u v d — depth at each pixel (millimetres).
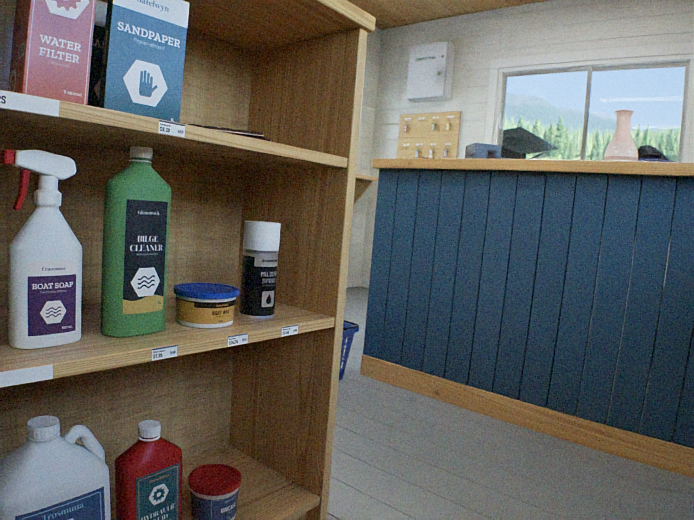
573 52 3409
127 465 729
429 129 4190
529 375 1663
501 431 1630
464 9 3864
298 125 1014
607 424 1498
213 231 1083
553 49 3511
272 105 1063
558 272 1594
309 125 994
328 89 959
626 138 1581
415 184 1937
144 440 755
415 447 1474
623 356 1468
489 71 3843
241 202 1133
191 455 1108
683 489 1266
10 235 764
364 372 2115
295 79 1017
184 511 902
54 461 622
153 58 689
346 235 952
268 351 1090
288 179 1036
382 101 4515
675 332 1372
